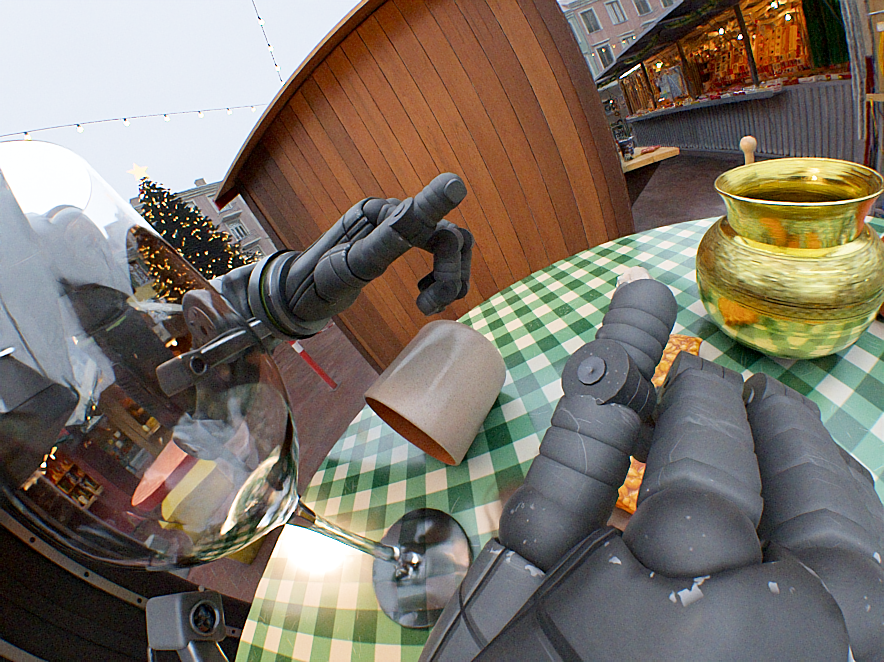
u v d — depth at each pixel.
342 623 0.095
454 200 0.081
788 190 0.076
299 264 0.125
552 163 1.051
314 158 1.294
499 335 0.264
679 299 0.167
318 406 2.662
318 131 1.189
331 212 1.496
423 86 0.966
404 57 0.891
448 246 0.104
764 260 0.073
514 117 0.971
